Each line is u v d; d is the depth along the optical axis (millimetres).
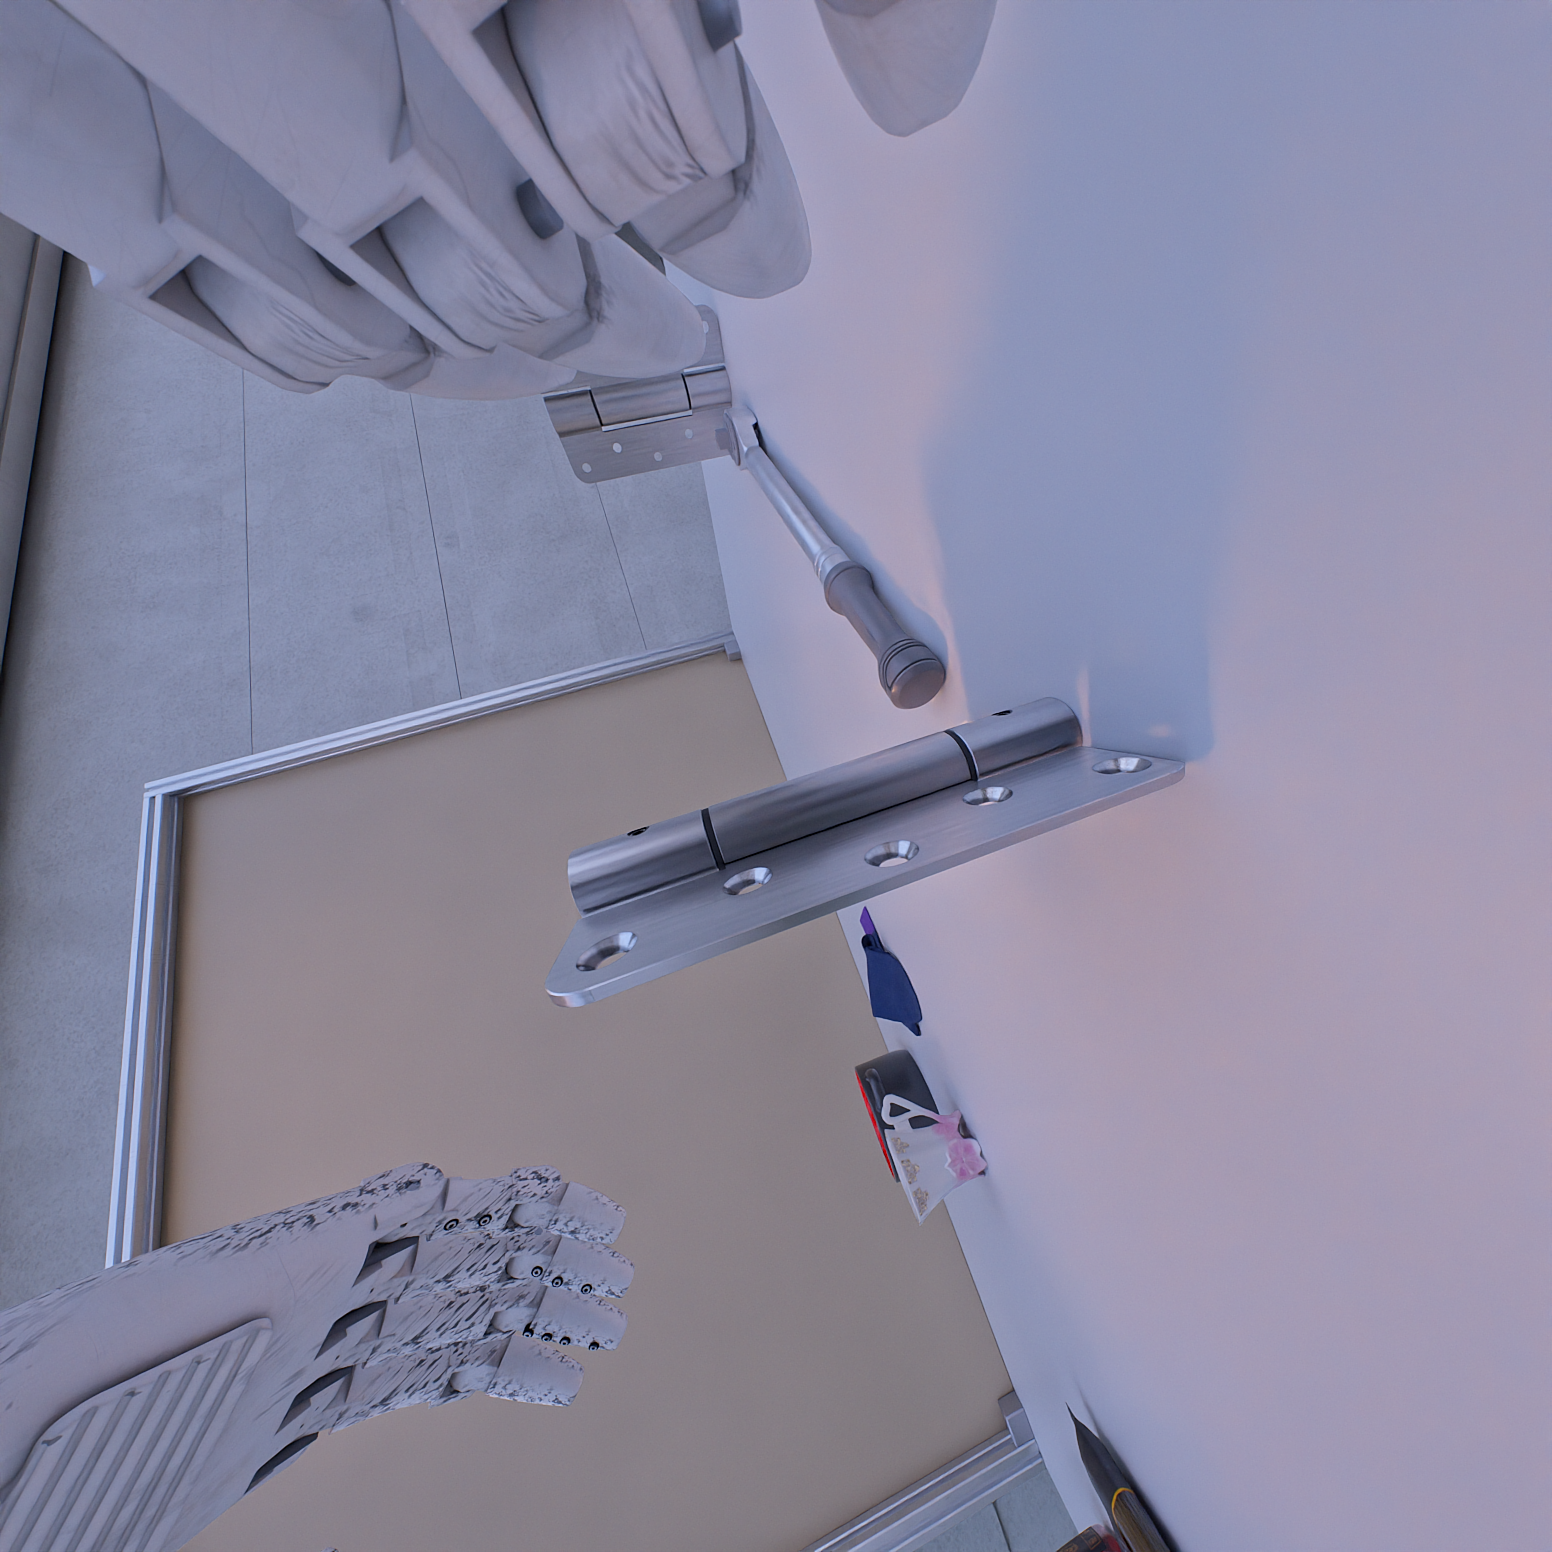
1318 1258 109
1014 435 116
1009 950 212
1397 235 55
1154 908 122
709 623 1200
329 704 1078
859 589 212
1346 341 61
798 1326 621
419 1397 145
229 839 792
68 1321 88
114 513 1204
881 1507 565
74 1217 780
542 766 860
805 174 168
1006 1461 566
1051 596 122
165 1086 671
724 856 111
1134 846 122
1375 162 54
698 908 93
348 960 739
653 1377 598
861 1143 691
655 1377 598
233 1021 705
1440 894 69
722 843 111
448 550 1232
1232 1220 132
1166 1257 170
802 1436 587
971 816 100
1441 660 62
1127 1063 155
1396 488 61
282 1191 642
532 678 1127
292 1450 126
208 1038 696
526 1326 157
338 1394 134
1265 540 75
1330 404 64
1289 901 90
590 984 77
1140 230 78
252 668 1100
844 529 237
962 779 121
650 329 57
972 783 119
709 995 747
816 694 416
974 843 88
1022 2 84
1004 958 219
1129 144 76
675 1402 591
